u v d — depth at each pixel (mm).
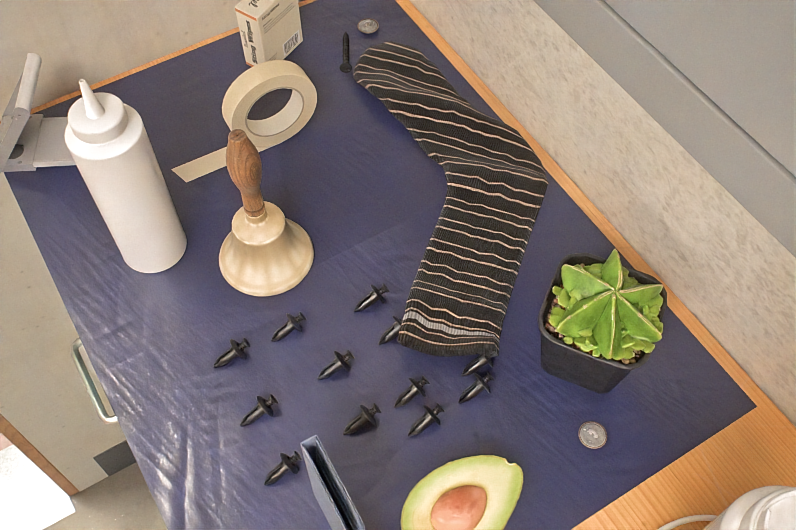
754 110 420
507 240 749
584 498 636
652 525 626
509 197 765
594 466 649
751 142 433
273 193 787
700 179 638
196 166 802
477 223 759
